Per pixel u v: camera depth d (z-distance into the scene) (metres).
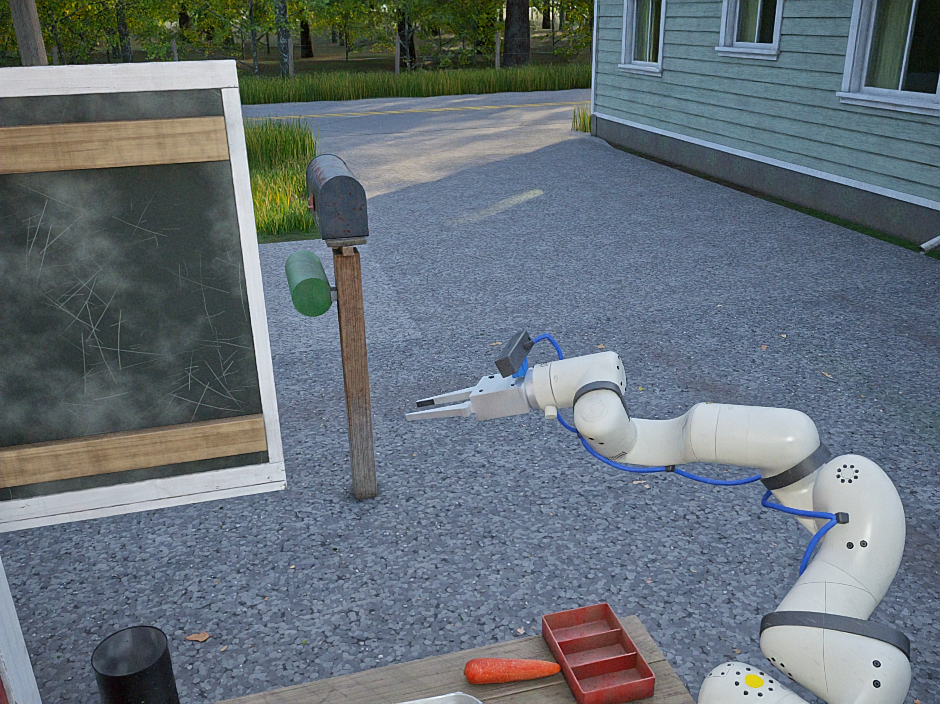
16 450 1.051
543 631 1.461
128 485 1.125
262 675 2.495
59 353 1.041
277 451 1.164
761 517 3.207
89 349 1.049
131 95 0.957
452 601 2.789
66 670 2.531
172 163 0.977
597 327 5.141
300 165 10.768
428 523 3.216
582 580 2.877
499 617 2.711
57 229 0.988
